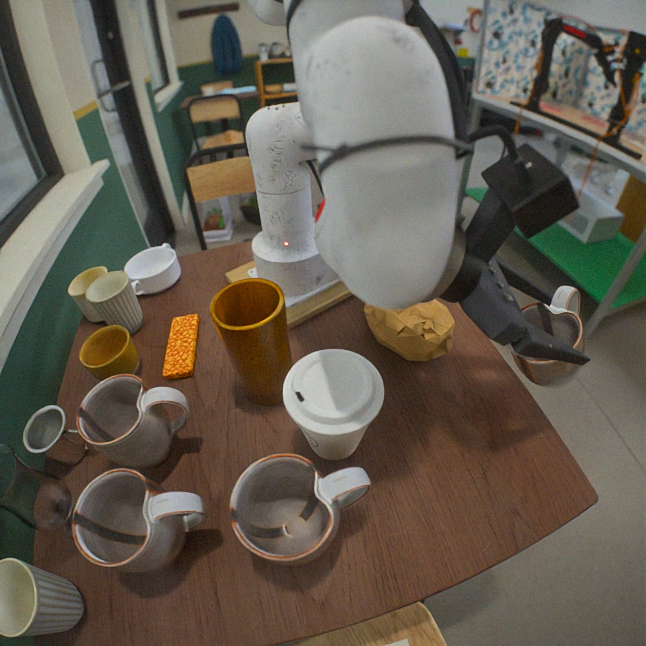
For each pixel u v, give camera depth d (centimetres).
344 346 48.3
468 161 188.8
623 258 152.1
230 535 30.7
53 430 35.8
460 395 41.7
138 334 51.2
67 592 21.8
